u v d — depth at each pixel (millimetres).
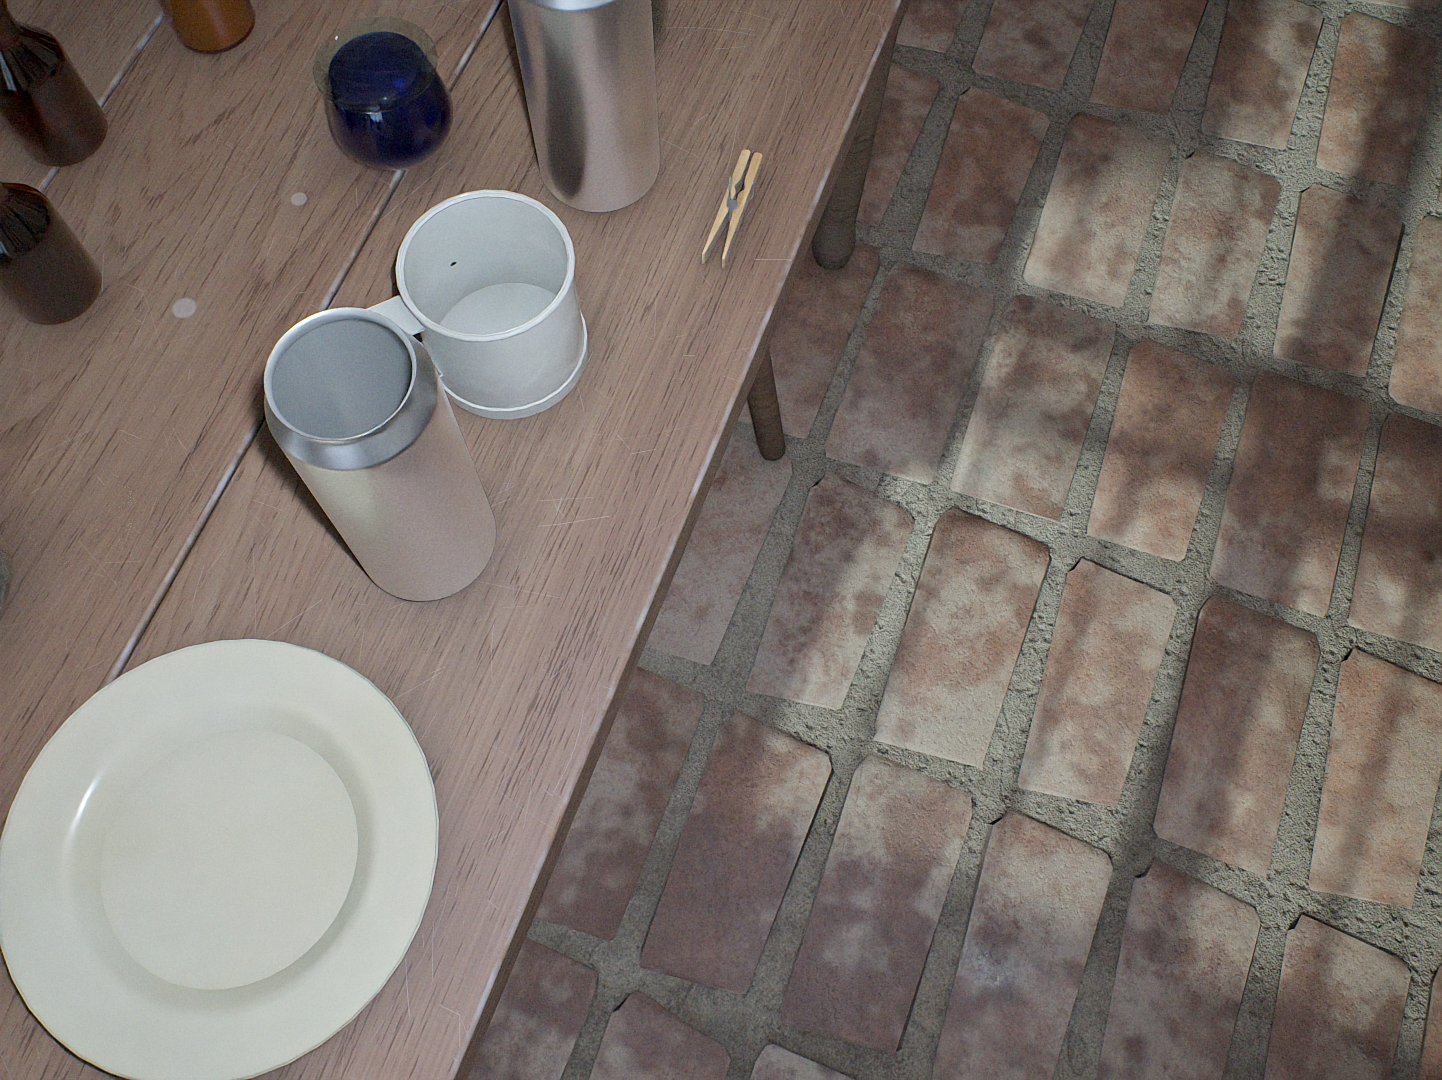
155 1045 532
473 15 766
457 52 755
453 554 584
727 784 1354
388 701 586
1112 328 1568
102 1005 539
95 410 665
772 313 693
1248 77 1714
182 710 589
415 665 614
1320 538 1462
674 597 1434
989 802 1351
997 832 1336
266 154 727
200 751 592
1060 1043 1259
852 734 1378
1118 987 1279
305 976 545
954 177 1651
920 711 1385
